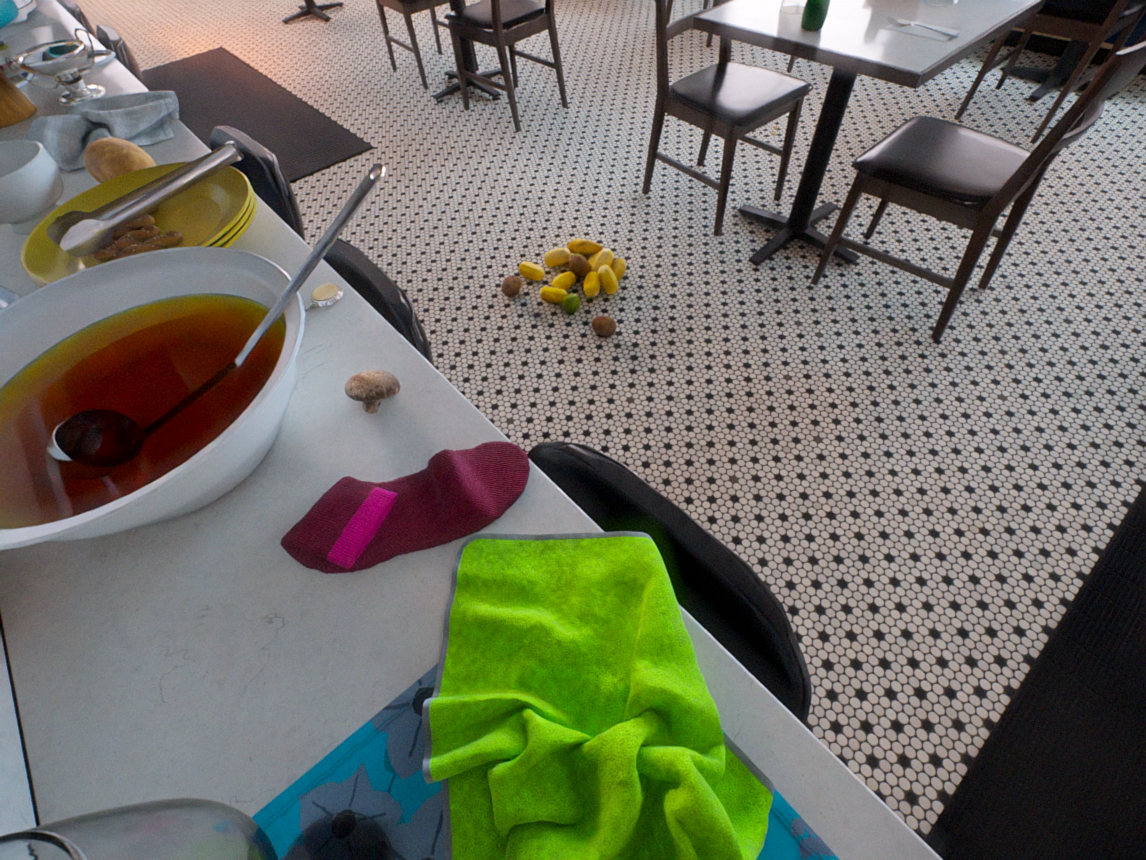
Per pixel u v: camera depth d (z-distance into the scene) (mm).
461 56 2796
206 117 3193
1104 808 993
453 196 2468
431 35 3804
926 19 1414
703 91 1912
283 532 420
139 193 665
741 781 299
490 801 301
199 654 367
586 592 367
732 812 291
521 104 3012
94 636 380
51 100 1016
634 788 272
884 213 2159
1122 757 1037
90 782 325
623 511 532
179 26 4350
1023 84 2742
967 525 1346
